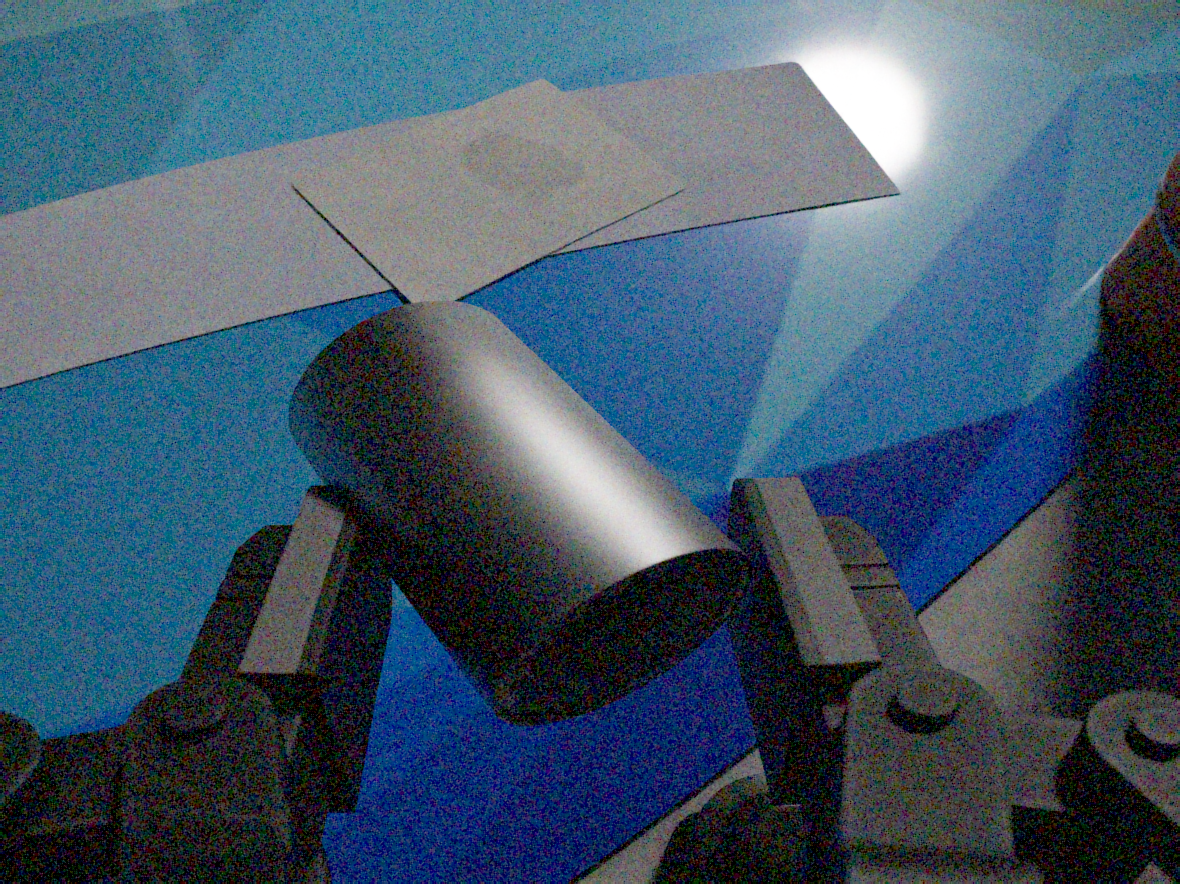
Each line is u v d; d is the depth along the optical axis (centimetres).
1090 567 25.1
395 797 21.0
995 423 26.6
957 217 30.2
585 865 20.6
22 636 21.8
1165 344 26.9
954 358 27.5
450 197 28.7
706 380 26.5
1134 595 24.8
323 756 8.6
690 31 33.5
